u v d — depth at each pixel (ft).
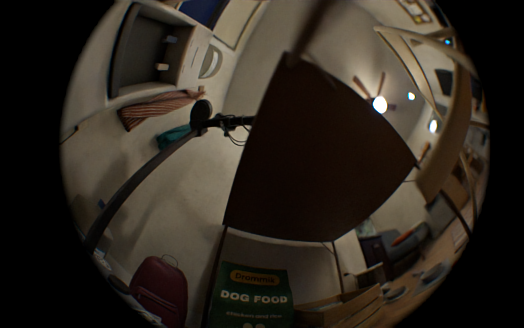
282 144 1.144
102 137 0.583
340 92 0.902
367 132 1.051
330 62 5.206
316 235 2.088
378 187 1.435
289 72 0.857
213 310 0.346
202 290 0.744
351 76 5.428
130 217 0.919
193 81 1.525
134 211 1.071
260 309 0.521
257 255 1.736
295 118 1.029
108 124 0.684
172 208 1.711
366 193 1.481
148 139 1.944
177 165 2.619
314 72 0.844
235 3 1.974
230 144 4.583
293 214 1.664
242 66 5.502
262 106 0.990
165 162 2.453
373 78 5.260
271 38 4.769
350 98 0.917
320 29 0.196
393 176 1.342
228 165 3.593
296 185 1.377
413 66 0.584
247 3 2.413
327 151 1.165
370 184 1.393
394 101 5.681
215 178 2.954
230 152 4.172
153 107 1.561
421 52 2.256
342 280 1.315
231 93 6.179
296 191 1.424
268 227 1.886
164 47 0.852
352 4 2.954
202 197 2.319
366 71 5.139
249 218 1.759
